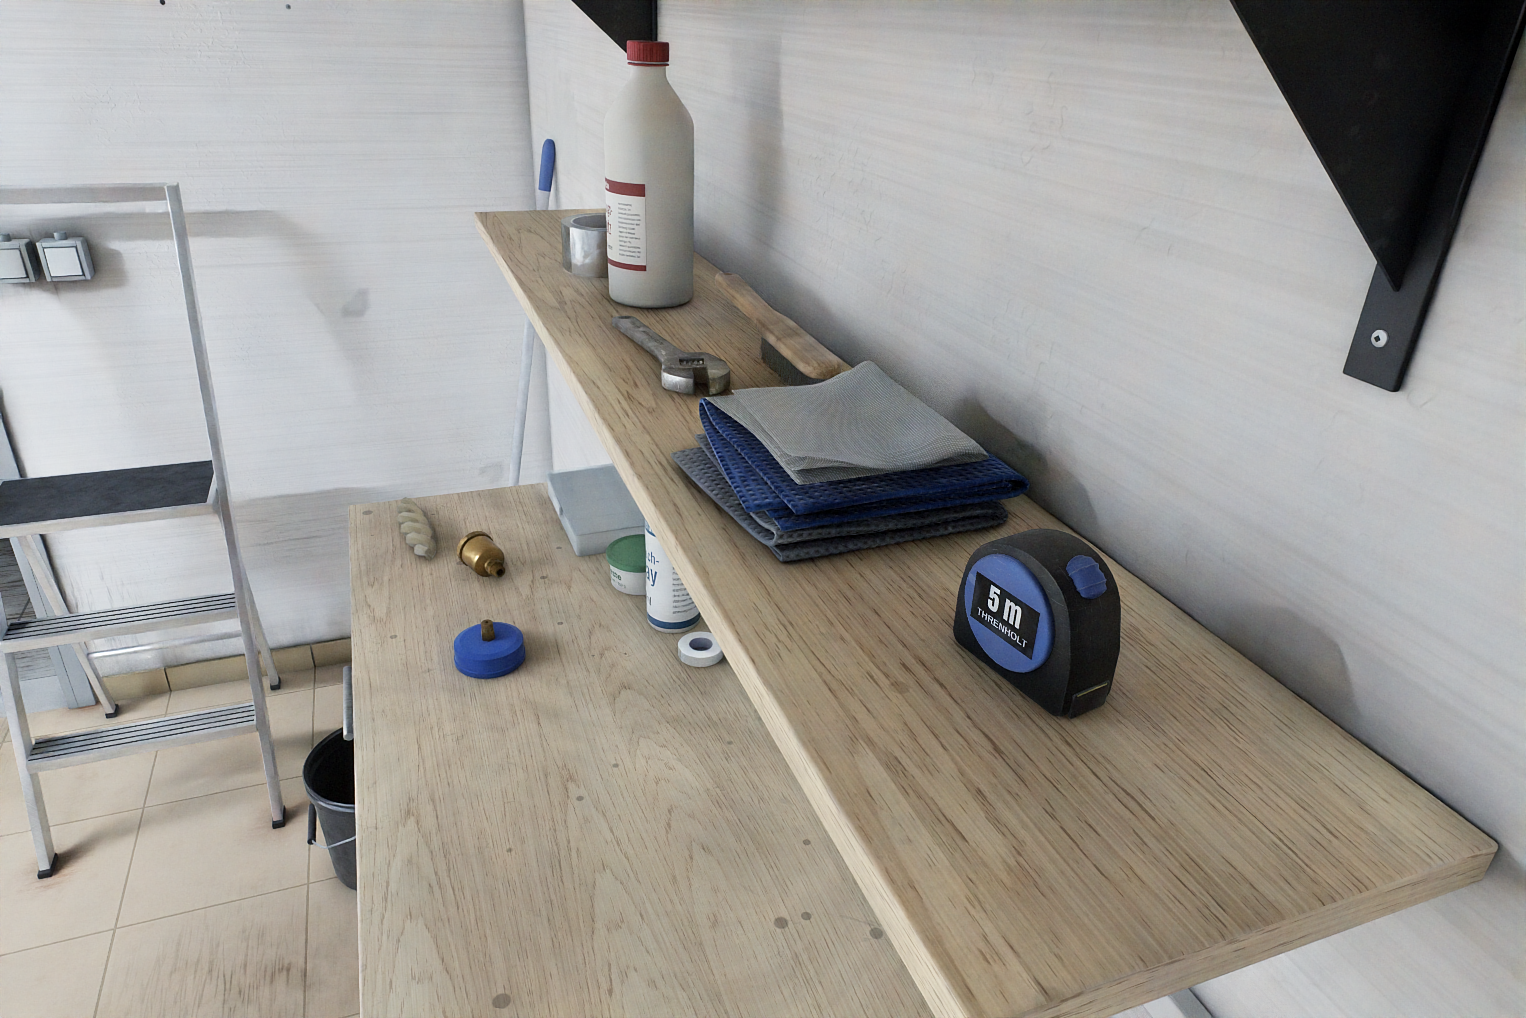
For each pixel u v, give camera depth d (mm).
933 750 405
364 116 2105
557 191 2026
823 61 821
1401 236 366
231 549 2010
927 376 729
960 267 669
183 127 2000
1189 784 393
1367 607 414
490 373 2442
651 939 819
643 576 1277
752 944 818
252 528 2399
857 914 849
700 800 963
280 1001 1745
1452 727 386
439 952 800
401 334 2326
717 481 604
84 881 1961
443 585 1295
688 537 559
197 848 2046
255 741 2342
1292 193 421
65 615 1970
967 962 315
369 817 927
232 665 2521
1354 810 383
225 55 1973
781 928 833
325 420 2350
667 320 938
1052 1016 307
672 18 1179
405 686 1104
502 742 1027
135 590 2364
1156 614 505
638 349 856
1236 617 481
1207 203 465
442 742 1024
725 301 1005
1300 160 416
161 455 2254
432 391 2410
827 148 835
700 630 1225
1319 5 310
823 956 810
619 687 1117
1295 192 420
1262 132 432
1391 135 343
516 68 2167
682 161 920
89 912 1896
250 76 2003
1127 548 548
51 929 1859
